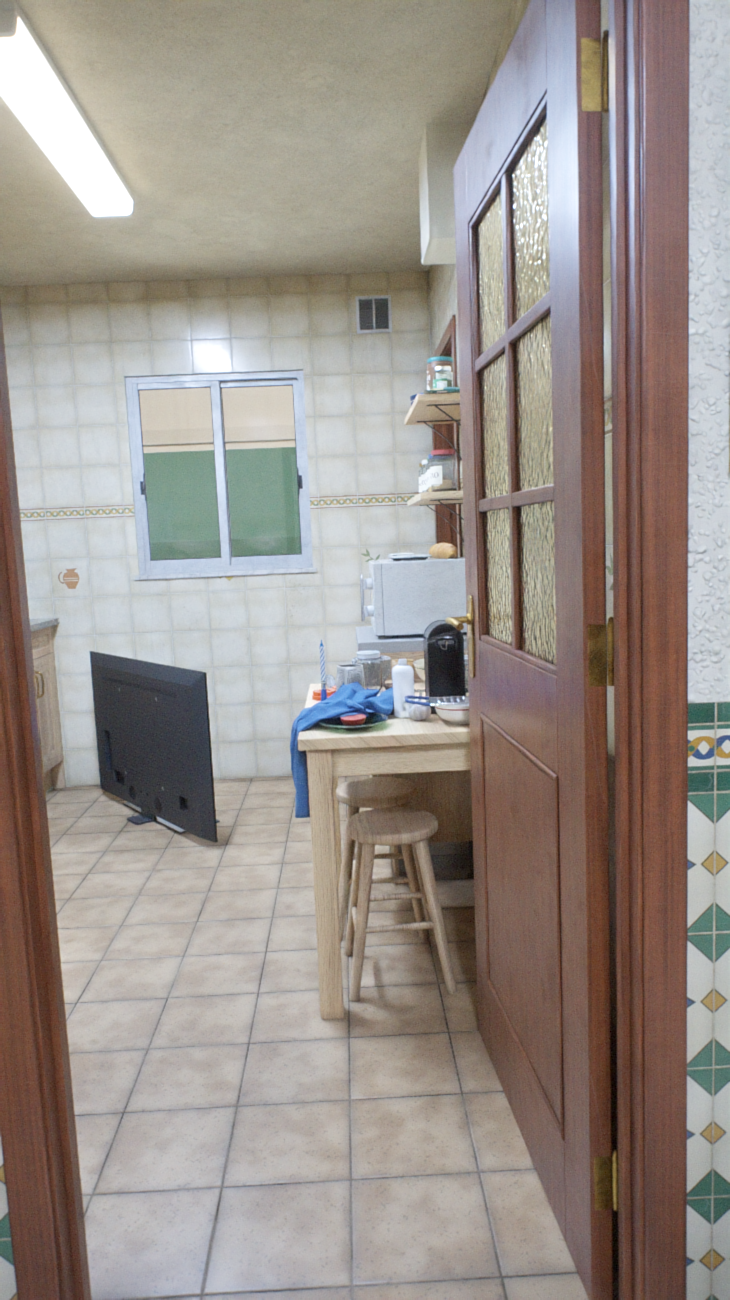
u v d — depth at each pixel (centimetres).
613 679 128.6
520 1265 151.2
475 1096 197.3
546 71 130.7
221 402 458.0
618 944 128.4
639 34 108.2
